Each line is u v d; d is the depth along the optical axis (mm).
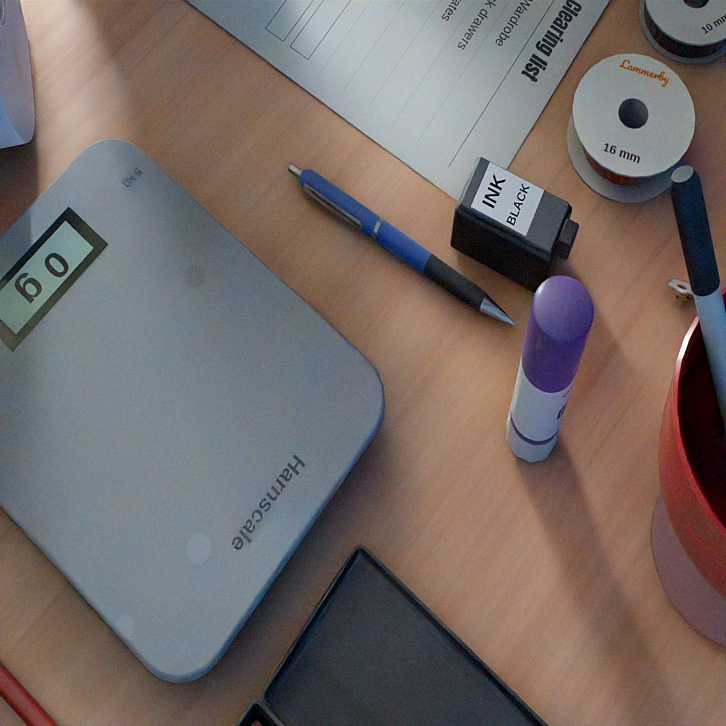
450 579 464
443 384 501
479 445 489
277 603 461
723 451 446
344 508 478
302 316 489
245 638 455
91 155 524
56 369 479
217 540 447
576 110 539
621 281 523
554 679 448
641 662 451
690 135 532
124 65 577
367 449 489
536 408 446
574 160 550
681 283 518
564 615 458
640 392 499
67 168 521
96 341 484
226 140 558
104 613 436
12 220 539
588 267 526
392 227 525
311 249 531
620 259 528
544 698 445
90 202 514
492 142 555
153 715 443
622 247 530
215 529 449
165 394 474
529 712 434
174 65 577
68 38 584
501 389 500
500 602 460
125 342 484
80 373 478
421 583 464
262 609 460
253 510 452
